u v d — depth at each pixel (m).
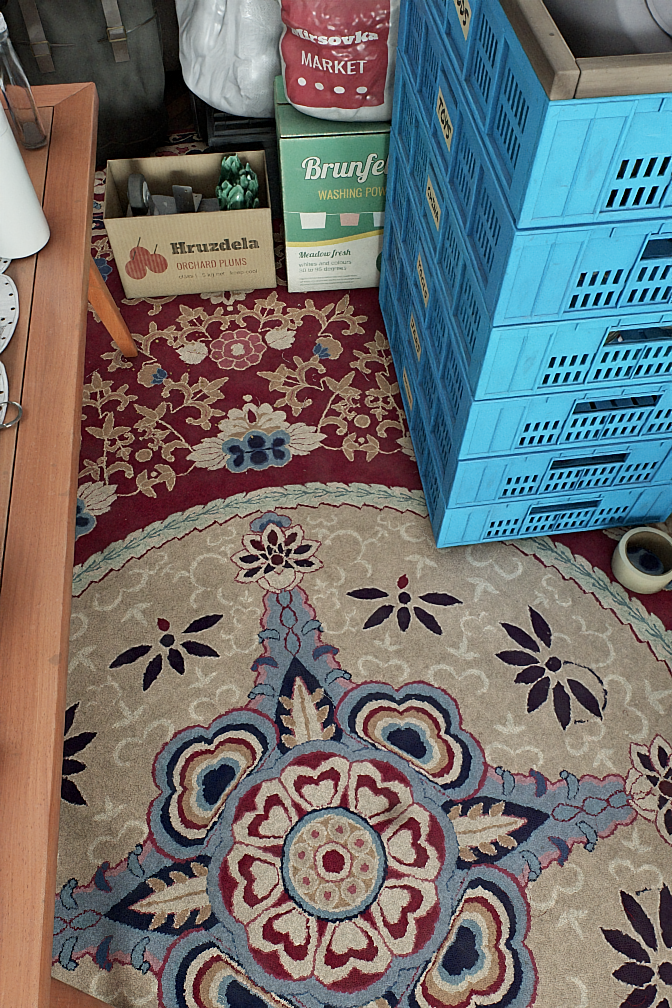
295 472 1.351
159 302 1.578
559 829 1.037
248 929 0.971
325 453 1.374
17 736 0.602
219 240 1.485
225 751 1.090
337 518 1.300
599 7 0.649
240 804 1.052
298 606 1.212
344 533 1.285
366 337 1.528
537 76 0.628
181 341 1.519
